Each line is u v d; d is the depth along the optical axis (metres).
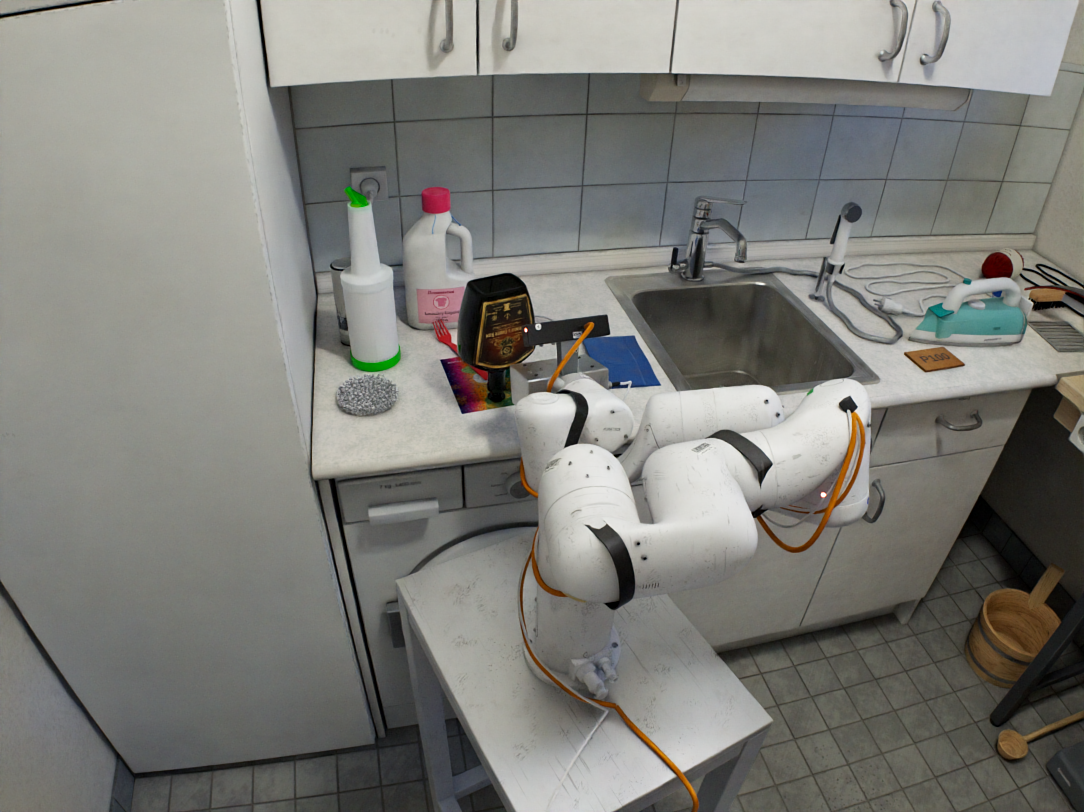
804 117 1.595
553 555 0.686
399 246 1.574
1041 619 1.844
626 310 1.547
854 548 1.652
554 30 1.055
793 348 1.614
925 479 1.560
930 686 1.830
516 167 1.526
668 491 0.711
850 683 1.843
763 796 1.598
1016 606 1.894
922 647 1.932
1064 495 1.951
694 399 0.890
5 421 0.946
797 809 1.570
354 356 1.340
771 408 0.867
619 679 0.894
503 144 1.490
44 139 0.749
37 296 0.855
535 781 0.784
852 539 1.628
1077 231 1.800
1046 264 1.888
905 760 1.660
